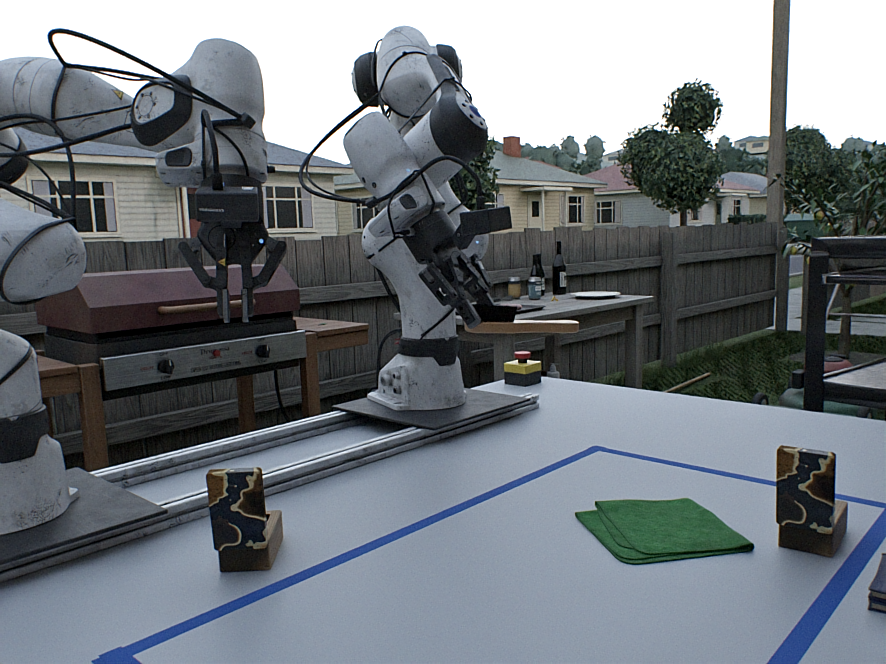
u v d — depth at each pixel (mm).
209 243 904
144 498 1128
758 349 6583
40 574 878
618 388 1796
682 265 6146
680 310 6087
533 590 802
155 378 2109
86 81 1048
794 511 860
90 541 934
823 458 826
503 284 4482
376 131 1073
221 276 900
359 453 1249
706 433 1386
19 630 751
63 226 961
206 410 3078
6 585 852
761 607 752
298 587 826
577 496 1080
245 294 904
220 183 827
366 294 3652
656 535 916
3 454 907
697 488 1098
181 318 2188
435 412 1460
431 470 1219
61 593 828
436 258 1052
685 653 675
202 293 2244
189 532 991
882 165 5499
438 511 1039
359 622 747
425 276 1033
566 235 4914
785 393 4203
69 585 847
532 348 4669
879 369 2168
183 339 2209
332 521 1014
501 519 1003
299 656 690
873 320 8202
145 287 2149
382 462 1270
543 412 1583
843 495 1050
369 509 1054
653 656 672
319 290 3445
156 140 940
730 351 6536
